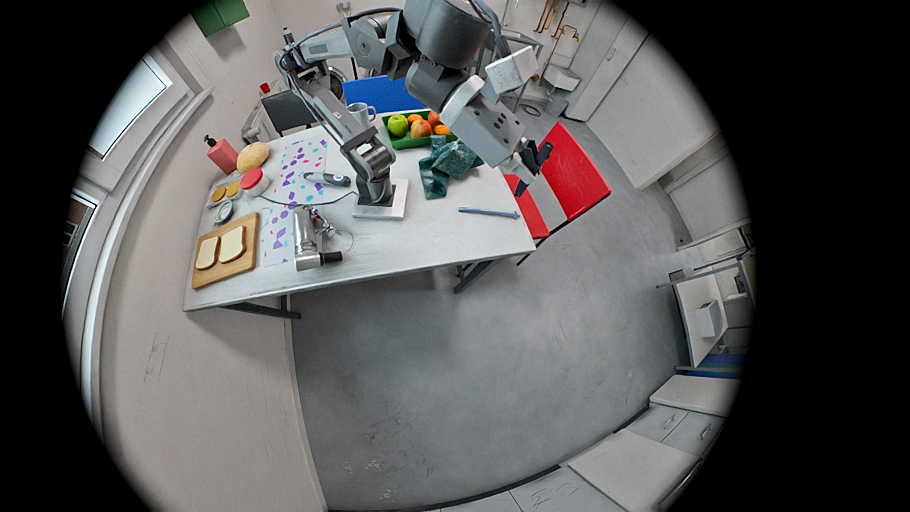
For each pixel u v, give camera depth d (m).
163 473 0.199
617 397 0.953
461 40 0.093
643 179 1.398
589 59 1.087
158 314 0.355
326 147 0.595
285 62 0.202
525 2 0.794
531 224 0.827
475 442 0.947
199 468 0.307
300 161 0.579
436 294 1.207
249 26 0.547
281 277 0.461
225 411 0.510
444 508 0.736
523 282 1.221
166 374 0.336
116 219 0.233
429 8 0.077
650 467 0.413
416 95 0.163
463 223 0.497
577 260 1.265
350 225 0.499
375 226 0.496
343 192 0.531
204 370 0.482
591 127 1.841
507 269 1.247
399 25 0.098
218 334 0.592
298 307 1.189
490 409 1.005
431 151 0.561
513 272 1.241
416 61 0.129
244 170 0.548
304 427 0.965
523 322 1.148
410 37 0.113
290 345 1.095
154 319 0.338
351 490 0.852
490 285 1.218
